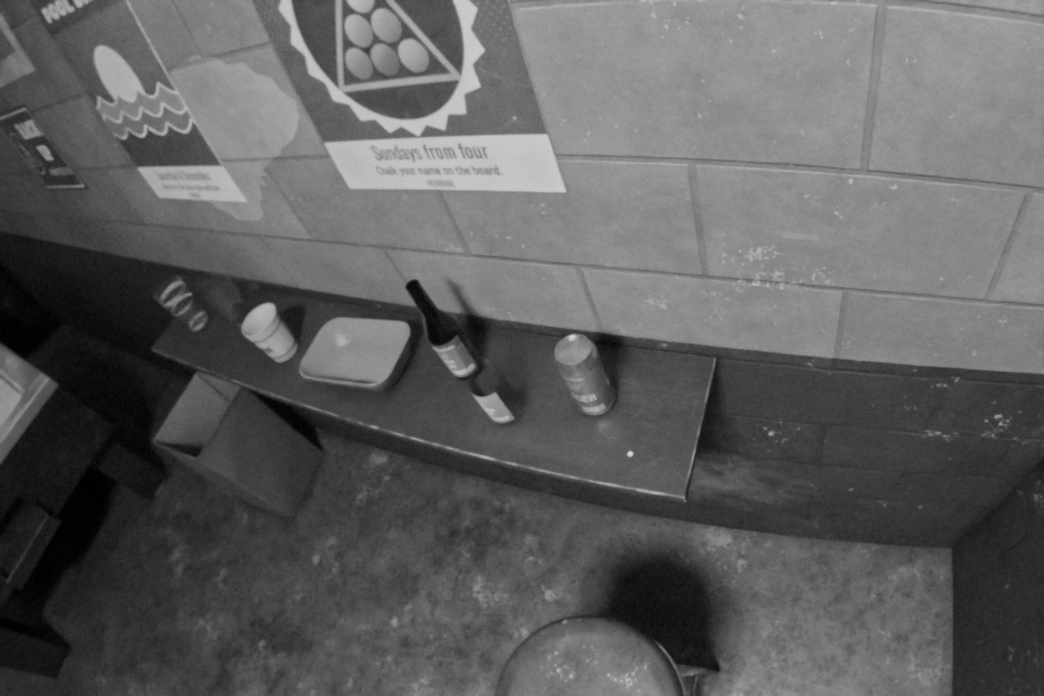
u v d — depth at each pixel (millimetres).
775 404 1015
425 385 889
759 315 825
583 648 806
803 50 512
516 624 1431
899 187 614
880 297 754
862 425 1028
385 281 940
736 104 569
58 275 1589
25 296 2129
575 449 805
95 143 784
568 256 795
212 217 901
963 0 445
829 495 1326
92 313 1845
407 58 569
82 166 862
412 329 983
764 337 864
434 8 517
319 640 1318
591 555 1602
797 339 854
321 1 516
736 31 507
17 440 973
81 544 1369
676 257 759
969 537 1423
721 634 1425
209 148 736
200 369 913
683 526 1673
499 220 760
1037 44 459
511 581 1529
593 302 869
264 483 1502
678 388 881
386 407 855
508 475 1686
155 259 1131
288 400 861
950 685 1270
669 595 1512
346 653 1303
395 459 1828
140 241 1074
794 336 850
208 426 1506
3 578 808
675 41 524
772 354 895
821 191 637
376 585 1480
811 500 1369
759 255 731
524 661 784
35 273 1728
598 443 812
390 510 1680
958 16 457
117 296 1492
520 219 752
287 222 860
